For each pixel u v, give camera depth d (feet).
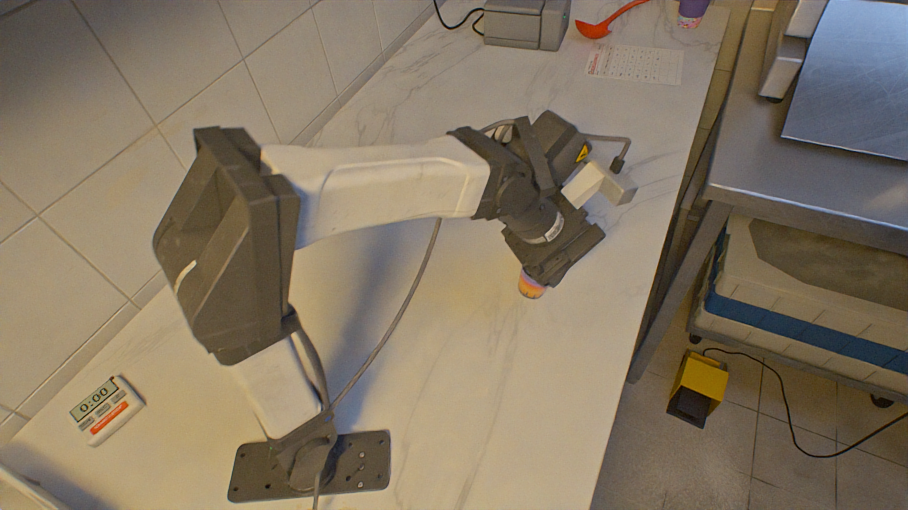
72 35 2.041
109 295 2.530
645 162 3.066
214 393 2.304
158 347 2.484
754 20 4.003
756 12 4.078
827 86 3.017
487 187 1.414
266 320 1.119
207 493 2.029
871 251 4.343
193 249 1.068
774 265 4.324
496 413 2.146
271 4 2.899
